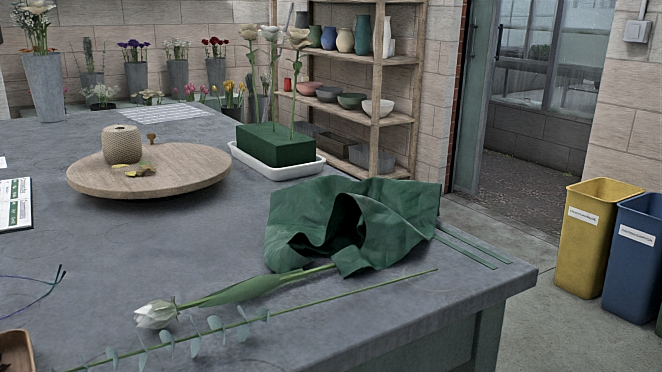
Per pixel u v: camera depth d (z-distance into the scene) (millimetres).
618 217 2156
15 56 4089
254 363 600
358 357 644
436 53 3328
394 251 826
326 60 4421
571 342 2073
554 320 2214
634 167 2401
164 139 1522
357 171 3698
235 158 1354
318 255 852
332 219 859
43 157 1340
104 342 632
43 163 1293
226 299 684
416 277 789
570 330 2148
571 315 2250
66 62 4297
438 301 728
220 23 4910
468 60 3346
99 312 692
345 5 4056
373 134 3390
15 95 4168
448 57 3247
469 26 3261
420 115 3556
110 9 4360
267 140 1211
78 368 527
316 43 4045
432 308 711
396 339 675
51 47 4206
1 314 684
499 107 4544
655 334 2130
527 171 4133
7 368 567
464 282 777
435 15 3277
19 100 4194
